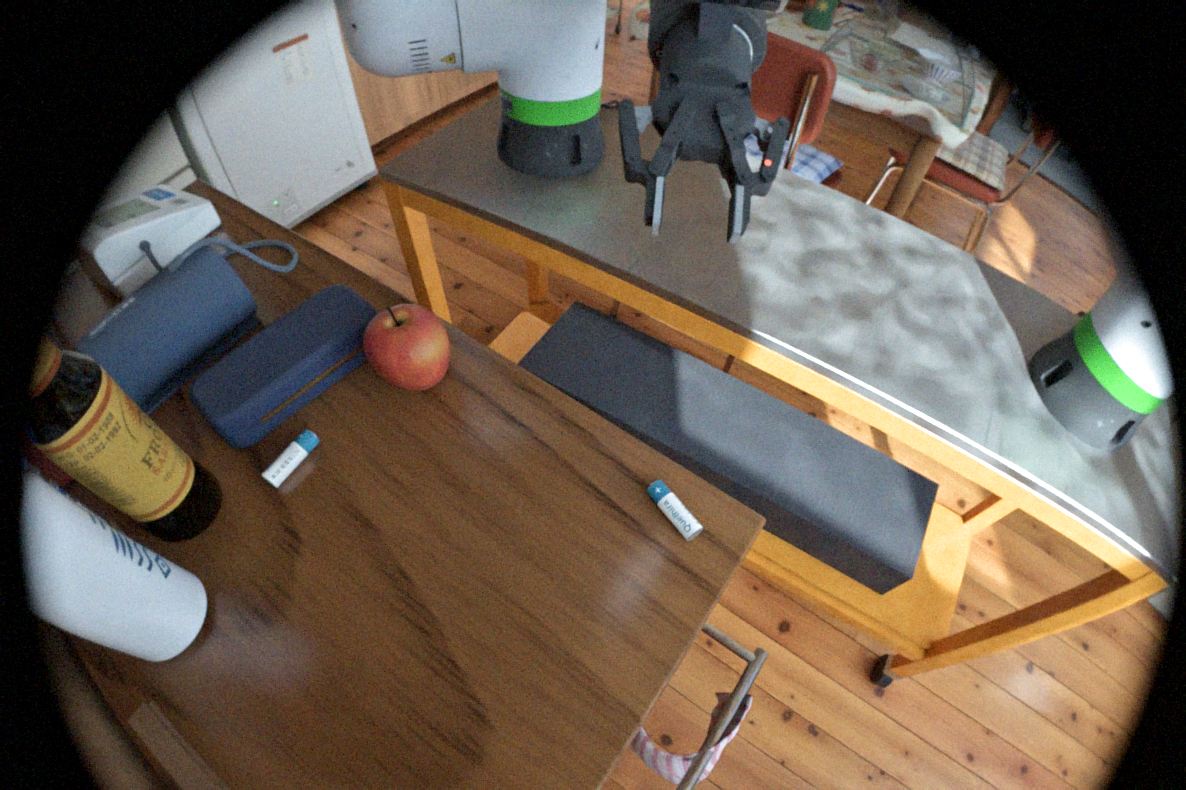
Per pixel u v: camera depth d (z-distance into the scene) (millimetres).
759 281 583
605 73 2273
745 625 1101
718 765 971
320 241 1601
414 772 291
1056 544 1236
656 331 1481
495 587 346
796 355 540
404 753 295
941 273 621
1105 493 479
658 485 372
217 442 385
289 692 306
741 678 435
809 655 1078
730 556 366
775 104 828
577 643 332
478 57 516
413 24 461
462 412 409
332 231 1626
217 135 1188
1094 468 493
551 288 1539
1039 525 1260
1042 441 504
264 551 347
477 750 299
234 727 293
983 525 965
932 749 996
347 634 325
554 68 542
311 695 306
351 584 341
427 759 295
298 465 379
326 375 396
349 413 403
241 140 1257
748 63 358
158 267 447
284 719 298
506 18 481
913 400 515
